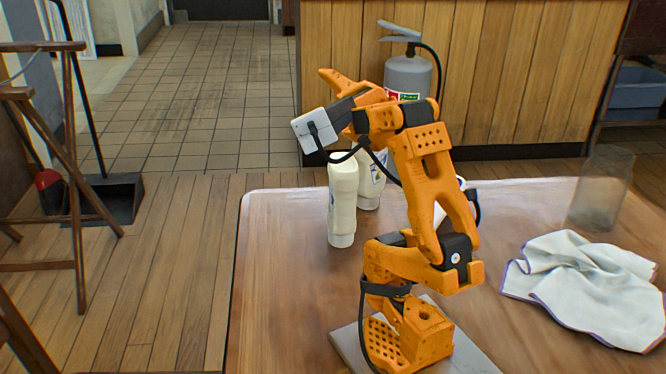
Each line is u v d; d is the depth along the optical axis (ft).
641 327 2.112
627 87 8.392
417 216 1.507
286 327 2.098
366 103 1.755
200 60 13.005
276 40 14.733
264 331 2.077
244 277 2.358
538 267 2.379
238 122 9.712
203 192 7.524
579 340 2.058
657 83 8.452
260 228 2.691
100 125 9.507
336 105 1.631
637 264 2.366
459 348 1.970
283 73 12.217
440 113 7.910
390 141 1.547
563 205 2.929
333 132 1.588
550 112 8.099
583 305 2.220
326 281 2.343
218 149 8.729
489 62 7.533
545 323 2.136
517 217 2.816
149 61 12.880
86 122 9.615
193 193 7.496
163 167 8.157
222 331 5.214
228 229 6.738
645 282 2.313
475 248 1.561
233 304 2.206
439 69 6.596
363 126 1.645
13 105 7.064
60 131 8.673
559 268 2.354
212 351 4.990
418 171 1.524
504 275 2.385
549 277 2.292
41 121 4.436
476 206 1.624
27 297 5.585
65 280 5.833
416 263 1.616
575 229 2.725
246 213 2.810
